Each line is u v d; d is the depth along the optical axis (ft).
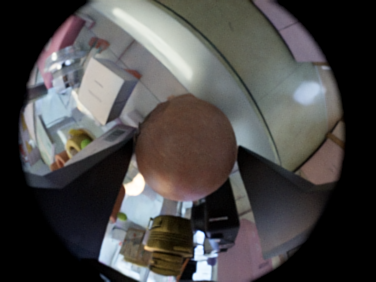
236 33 2.206
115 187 0.175
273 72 2.502
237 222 0.239
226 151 0.176
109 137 0.313
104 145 0.273
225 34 2.283
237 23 2.035
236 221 0.242
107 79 0.254
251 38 2.182
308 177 2.844
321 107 2.423
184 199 0.188
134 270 15.696
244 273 0.269
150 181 0.189
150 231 0.594
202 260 4.320
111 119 0.340
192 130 0.165
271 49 2.182
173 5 1.959
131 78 0.299
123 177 0.203
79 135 0.401
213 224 0.258
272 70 2.483
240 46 2.375
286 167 3.890
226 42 2.394
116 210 0.424
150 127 0.189
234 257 0.432
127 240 0.835
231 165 0.190
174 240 0.500
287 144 3.425
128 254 0.659
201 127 0.169
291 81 2.455
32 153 5.426
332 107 2.165
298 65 2.117
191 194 0.176
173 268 0.358
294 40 1.366
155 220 0.660
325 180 1.919
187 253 0.450
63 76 0.214
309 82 2.226
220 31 2.262
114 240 9.281
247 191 0.203
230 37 2.301
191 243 0.537
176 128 0.166
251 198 0.187
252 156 0.201
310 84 2.242
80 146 0.357
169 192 0.179
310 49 1.047
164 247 0.451
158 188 0.186
